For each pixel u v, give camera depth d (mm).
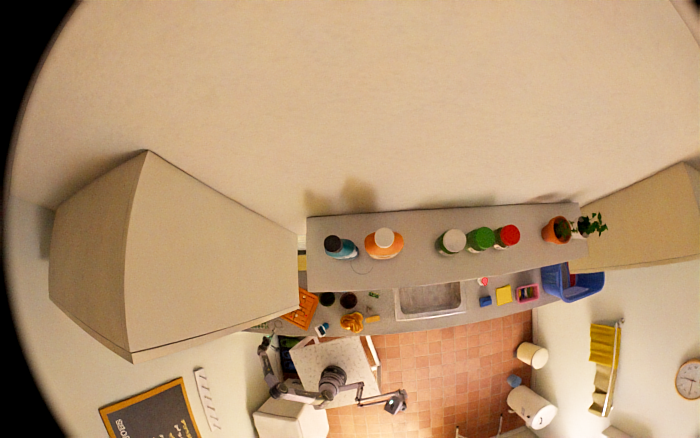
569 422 1115
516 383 1904
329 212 635
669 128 161
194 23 79
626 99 153
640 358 665
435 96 217
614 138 249
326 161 347
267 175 365
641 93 130
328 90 197
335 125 258
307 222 654
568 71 148
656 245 380
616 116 193
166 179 242
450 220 663
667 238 332
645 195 422
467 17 116
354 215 662
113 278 149
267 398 1534
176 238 266
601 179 451
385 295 1368
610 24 71
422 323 1327
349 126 264
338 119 247
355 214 662
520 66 160
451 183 481
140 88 105
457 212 670
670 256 315
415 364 2056
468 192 547
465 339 2122
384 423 1858
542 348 1753
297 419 1200
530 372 1990
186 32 83
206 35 95
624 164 342
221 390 1006
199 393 789
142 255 189
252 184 391
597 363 1024
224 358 1169
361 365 1411
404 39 143
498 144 317
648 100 134
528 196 602
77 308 122
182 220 283
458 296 1409
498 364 2037
